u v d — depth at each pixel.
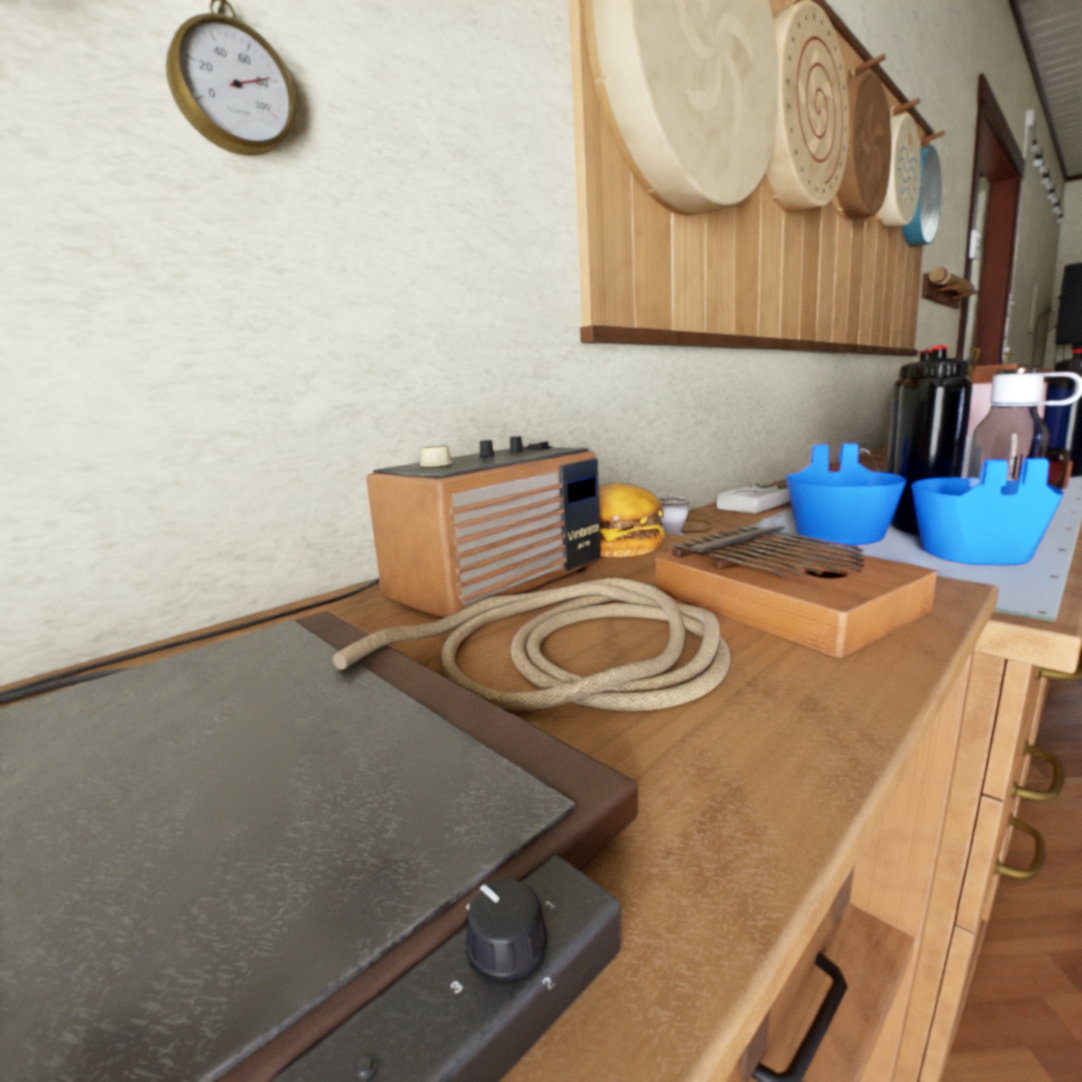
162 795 0.224
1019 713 0.502
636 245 0.794
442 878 0.178
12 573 0.394
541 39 0.650
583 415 0.793
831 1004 0.435
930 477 0.739
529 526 0.496
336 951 0.155
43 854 0.194
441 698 0.295
